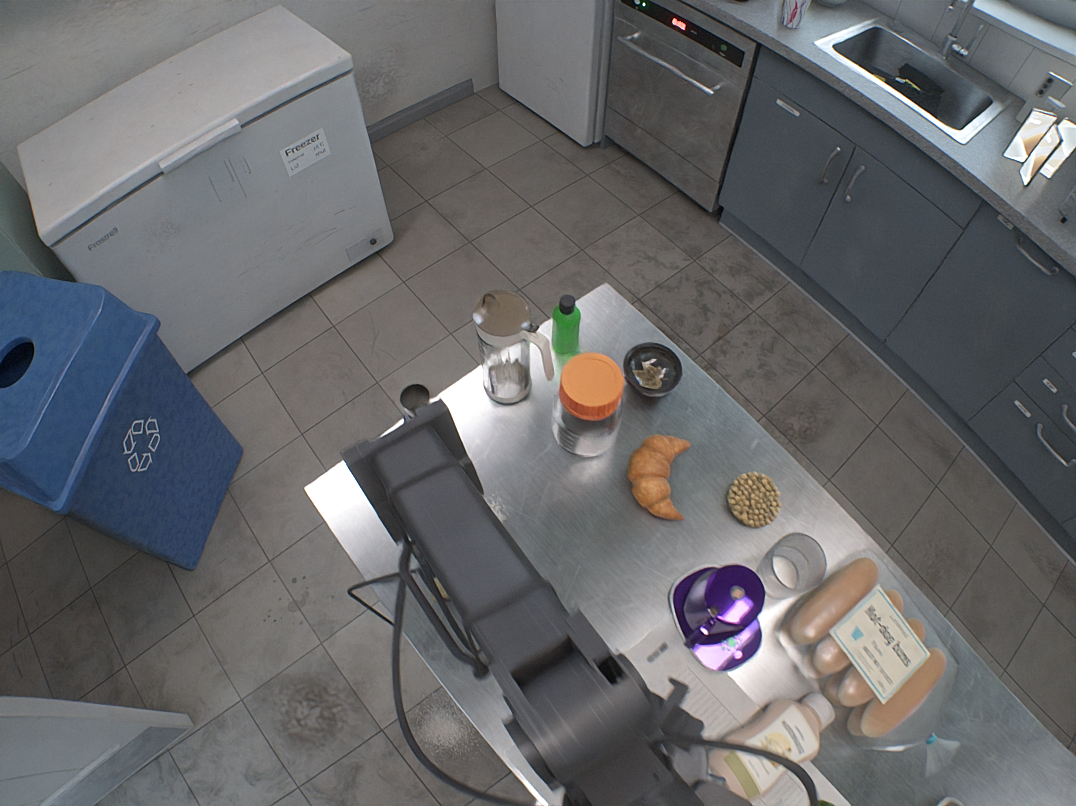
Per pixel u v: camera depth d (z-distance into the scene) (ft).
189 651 5.326
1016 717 2.383
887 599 2.440
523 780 2.399
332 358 6.898
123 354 4.139
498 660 1.037
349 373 6.802
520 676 1.058
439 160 8.454
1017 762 2.284
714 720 2.502
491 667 1.029
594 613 2.752
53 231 4.334
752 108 6.000
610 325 3.495
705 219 7.892
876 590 2.462
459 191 8.138
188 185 5.069
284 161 5.632
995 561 5.633
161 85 5.199
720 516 2.962
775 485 3.033
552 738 0.933
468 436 3.176
